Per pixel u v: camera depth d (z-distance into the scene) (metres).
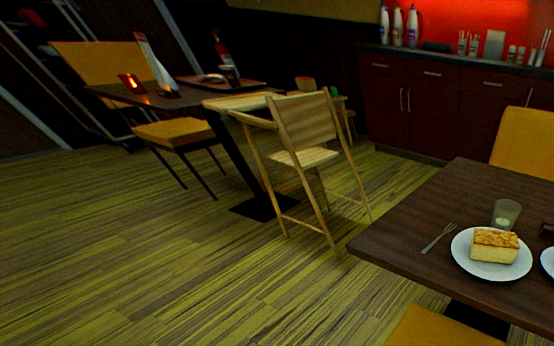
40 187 1.778
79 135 2.230
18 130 2.015
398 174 2.417
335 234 1.670
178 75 2.701
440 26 2.071
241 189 1.982
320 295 1.297
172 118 2.787
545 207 0.659
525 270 0.447
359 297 1.308
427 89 2.048
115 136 2.162
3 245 1.363
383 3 2.030
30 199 1.671
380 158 2.663
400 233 0.525
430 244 0.500
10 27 1.611
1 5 1.718
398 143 2.543
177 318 1.137
